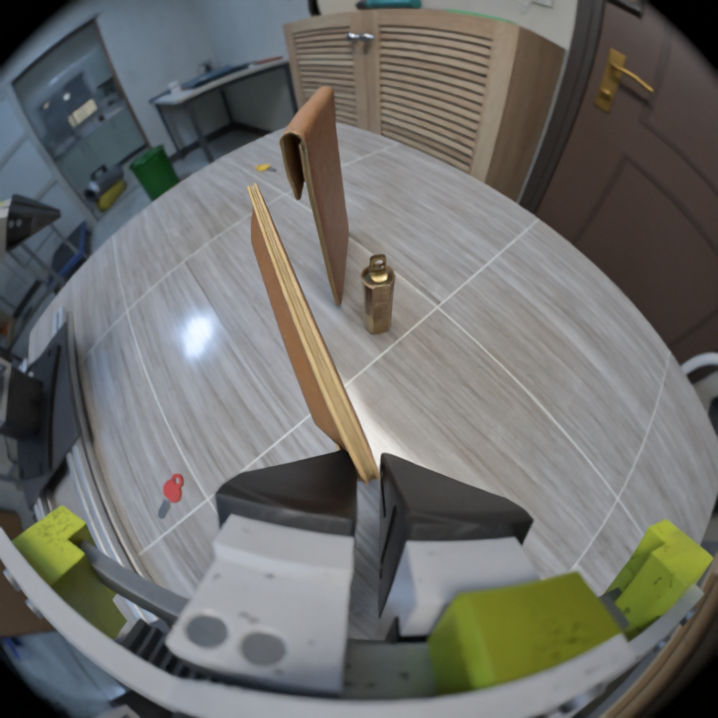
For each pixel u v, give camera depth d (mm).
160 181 1459
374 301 207
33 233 102
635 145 321
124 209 1724
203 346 264
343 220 255
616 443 197
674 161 239
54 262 1361
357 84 584
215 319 276
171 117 1548
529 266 281
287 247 308
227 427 231
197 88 805
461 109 460
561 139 511
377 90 563
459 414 224
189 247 328
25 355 1216
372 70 506
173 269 314
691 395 198
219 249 318
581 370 230
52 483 204
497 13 267
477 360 241
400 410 229
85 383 258
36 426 183
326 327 263
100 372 263
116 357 269
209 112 1770
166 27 668
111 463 218
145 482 211
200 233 337
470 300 266
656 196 366
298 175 151
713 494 131
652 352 229
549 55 259
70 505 195
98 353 274
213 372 252
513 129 456
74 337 291
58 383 221
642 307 621
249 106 1643
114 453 223
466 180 351
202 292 292
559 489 190
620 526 163
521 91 348
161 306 291
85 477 184
